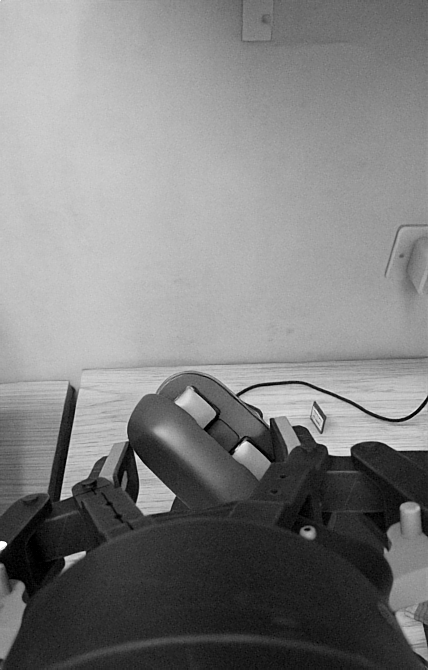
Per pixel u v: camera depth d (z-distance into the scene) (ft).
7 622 0.372
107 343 2.081
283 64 1.373
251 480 0.622
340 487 0.533
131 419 0.658
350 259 1.844
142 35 1.303
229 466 0.621
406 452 1.839
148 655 0.180
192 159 1.554
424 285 1.742
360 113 1.477
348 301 1.984
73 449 1.855
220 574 0.228
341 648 0.194
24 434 1.978
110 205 1.648
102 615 0.212
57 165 1.545
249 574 0.230
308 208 1.691
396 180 1.634
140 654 0.182
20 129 1.460
